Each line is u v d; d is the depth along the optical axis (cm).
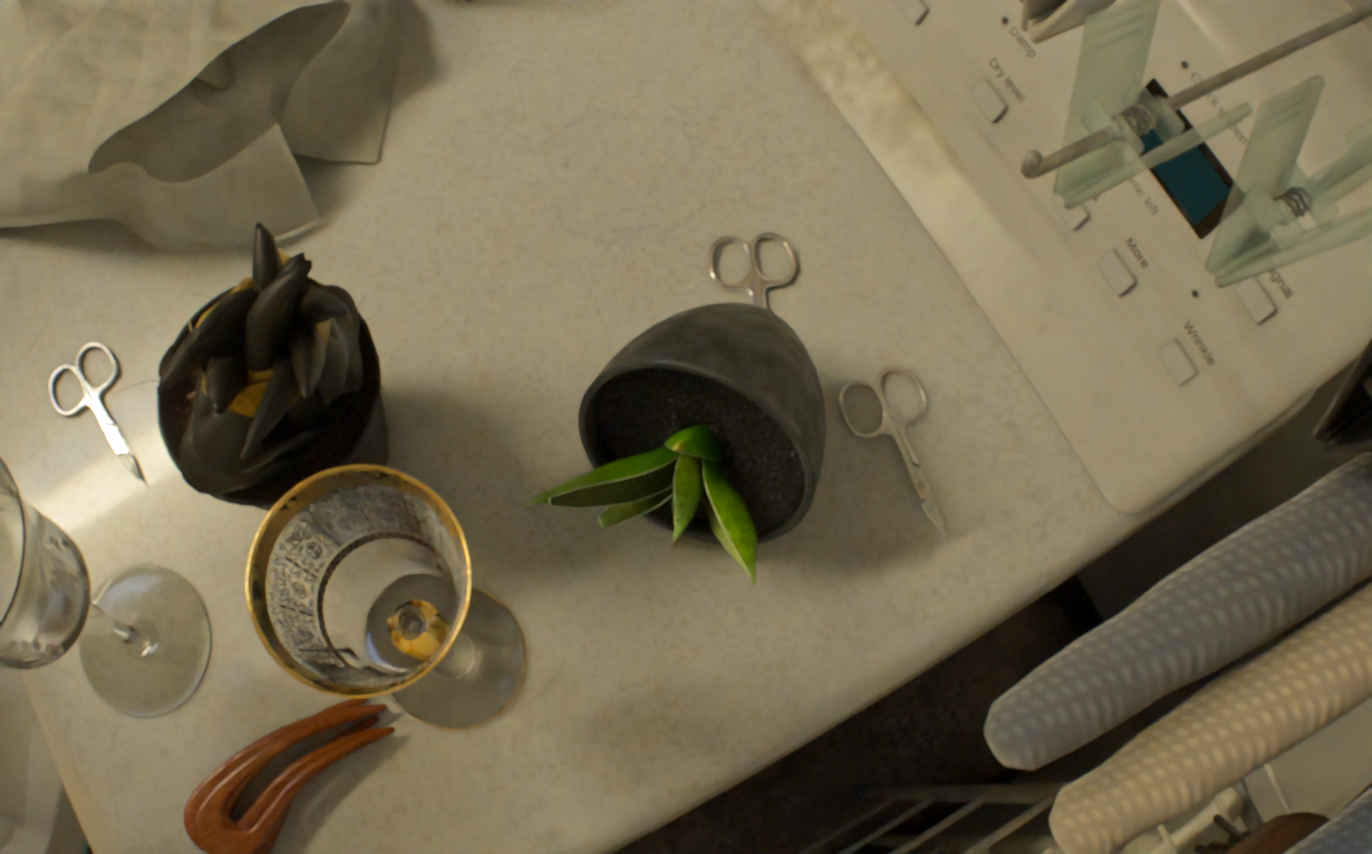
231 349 40.6
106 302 58.0
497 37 63.8
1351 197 43.4
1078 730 26.6
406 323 58.2
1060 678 26.9
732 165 61.7
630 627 54.0
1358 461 24.6
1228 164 47.5
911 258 60.4
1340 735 62.8
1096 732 26.8
